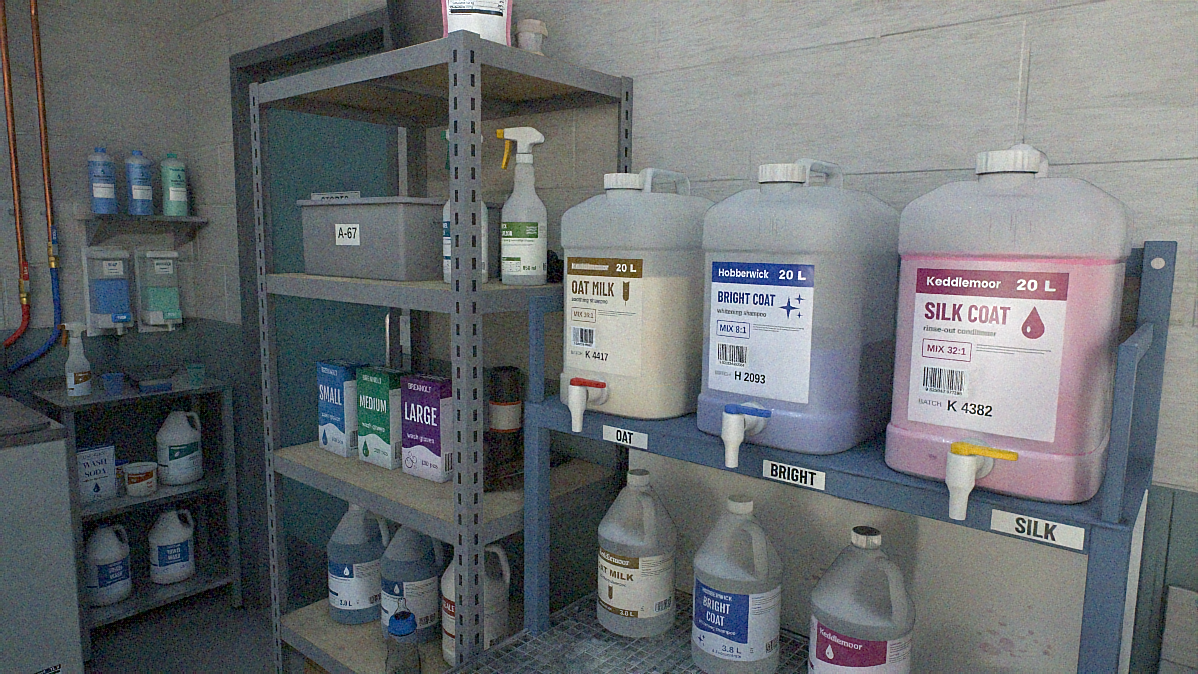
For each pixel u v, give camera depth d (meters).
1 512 2.017
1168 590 1.048
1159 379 1.009
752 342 1.064
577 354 1.280
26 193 2.597
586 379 1.200
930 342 0.909
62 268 2.697
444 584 1.633
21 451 2.040
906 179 1.240
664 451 1.152
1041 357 0.836
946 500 0.892
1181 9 0.997
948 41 1.181
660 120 1.540
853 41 1.278
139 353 2.916
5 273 2.572
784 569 1.391
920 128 1.219
